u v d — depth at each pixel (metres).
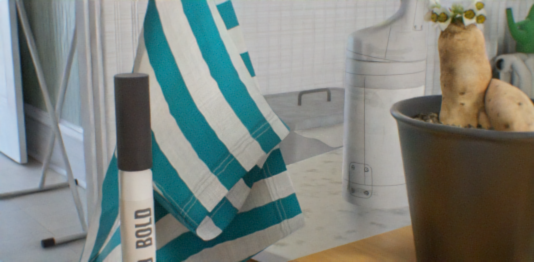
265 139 0.581
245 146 0.573
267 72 2.035
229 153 0.570
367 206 0.852
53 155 3.426
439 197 0.420
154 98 0.576
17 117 3.422
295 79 2.100
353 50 0.828
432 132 0.406
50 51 3.309
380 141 0.829
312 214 0.829
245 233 0.654
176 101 0.574
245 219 0.651
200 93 0.573
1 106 3.589
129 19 1.743
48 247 2.477
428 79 2.443
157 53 0.572
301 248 0.729
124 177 0.338
